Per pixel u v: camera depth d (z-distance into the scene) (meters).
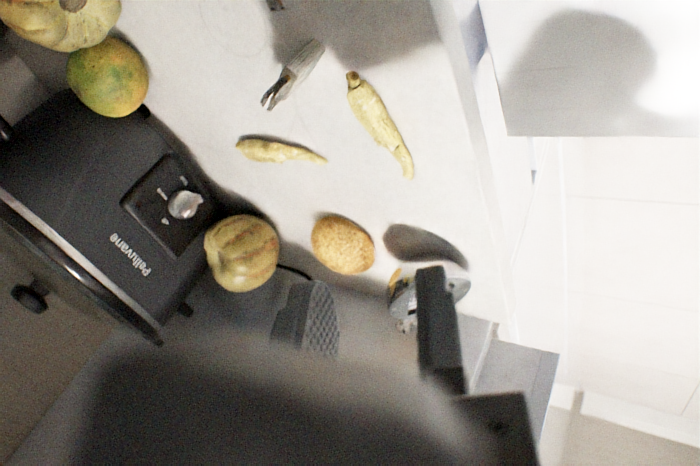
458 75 0.240
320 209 0.421
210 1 0.280
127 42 0.367
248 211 0.511
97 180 0.381
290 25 0.263
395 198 0.347
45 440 0.548
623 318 1.677
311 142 0.346
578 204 1.052
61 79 0.504
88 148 0.382
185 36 0.322
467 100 0.254
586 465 2.074
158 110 0.435
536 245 0.585
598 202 1.315
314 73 0.286
